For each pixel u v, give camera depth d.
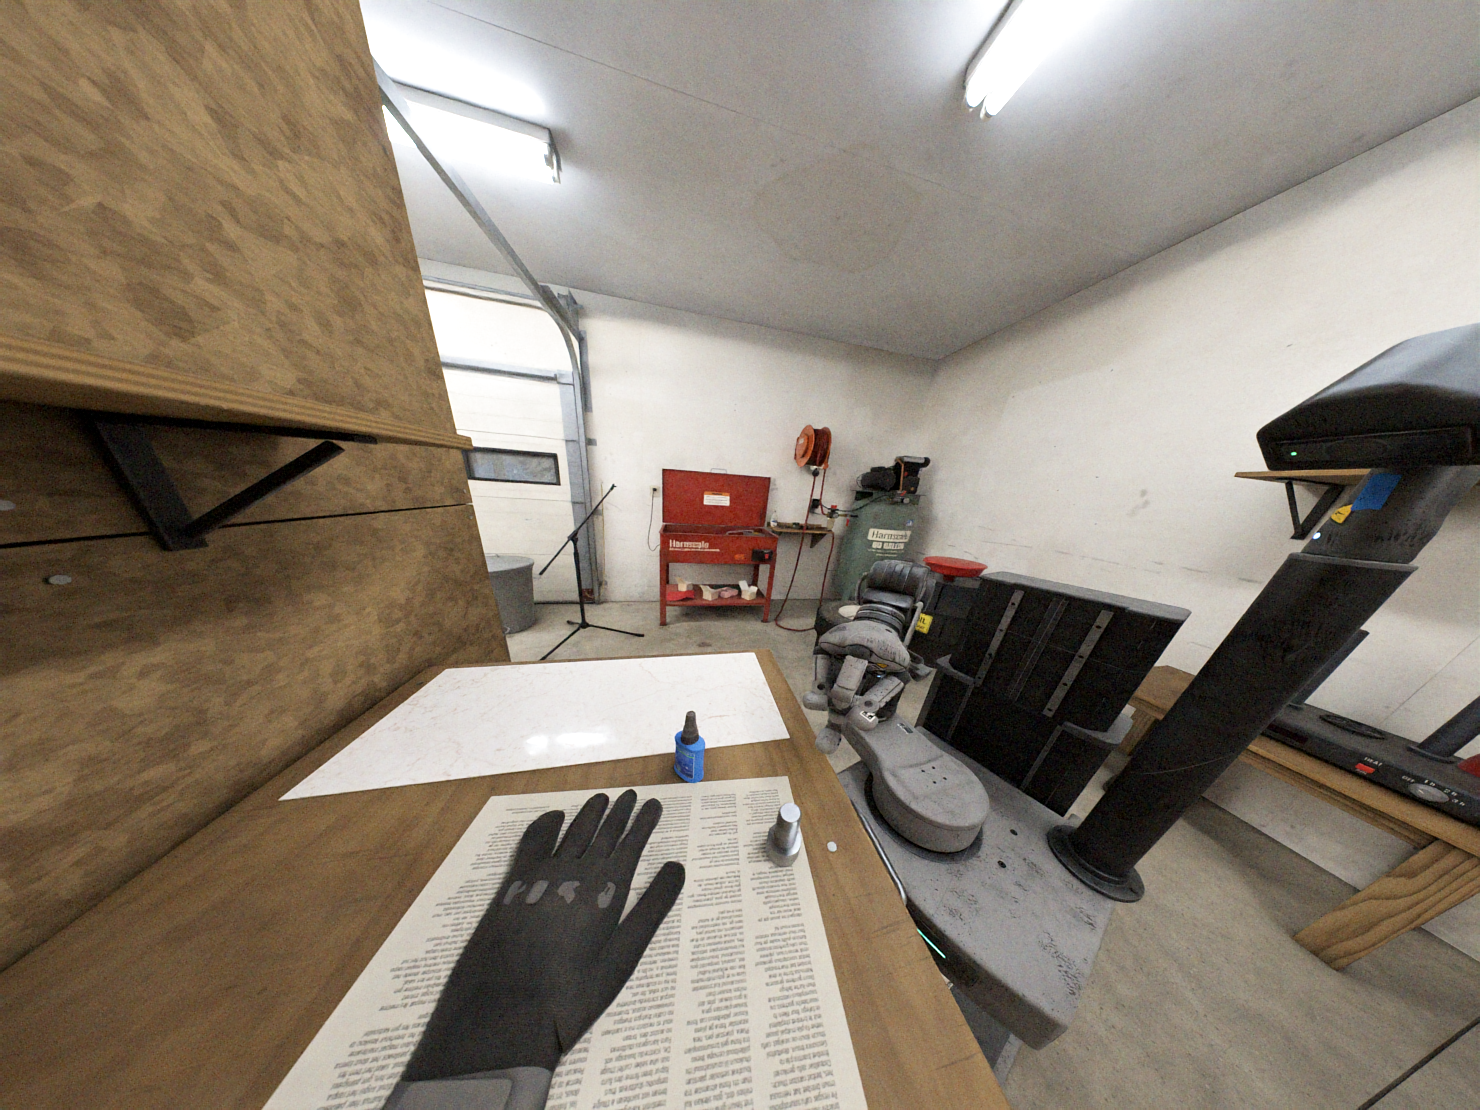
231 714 0.300
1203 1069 0.624
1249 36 0.758
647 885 0.262
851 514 2.603
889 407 2.673
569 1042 0.181
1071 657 0.453
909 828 0.418
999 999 0.313
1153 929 0.831
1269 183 1.080
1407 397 0.190
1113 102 0.898
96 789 0.231
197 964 0.205
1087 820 0.409
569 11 0.798
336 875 0.254
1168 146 0.994
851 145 1.056
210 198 0.281
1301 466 0.250
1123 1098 0.586
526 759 0.367
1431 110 0.866
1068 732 0.462
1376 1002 0.730
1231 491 1.195
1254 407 1.150
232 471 0.298
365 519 0.424
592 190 1.290
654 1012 0.199
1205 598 1.249
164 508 0.255
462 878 0.257
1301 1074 0.626
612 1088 0.173
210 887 0.242
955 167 1.101
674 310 2.116
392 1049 0.180
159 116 0.253
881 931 0.244
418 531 0.509
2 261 0.196
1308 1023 0.691
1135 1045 0.646
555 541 2.464
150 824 0.255
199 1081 0.167
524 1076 0.168
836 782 0.368
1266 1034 0.672
